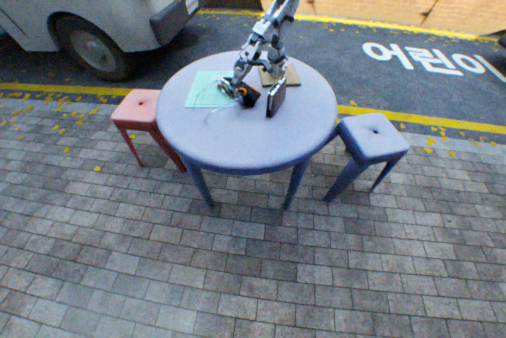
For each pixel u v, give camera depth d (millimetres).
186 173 1226
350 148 849
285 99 619
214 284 879
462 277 881
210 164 483
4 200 1097
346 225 1042
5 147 1346
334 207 1102
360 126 857
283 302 840
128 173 1222
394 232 1016
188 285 874
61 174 1212
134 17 1264
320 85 668
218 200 1124
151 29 1375
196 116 572
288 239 1001
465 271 896
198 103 602
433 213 1075
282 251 967
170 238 997
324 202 1120
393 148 784
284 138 524
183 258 942
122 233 1005
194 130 539
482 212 1075
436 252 952
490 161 1297
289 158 489
